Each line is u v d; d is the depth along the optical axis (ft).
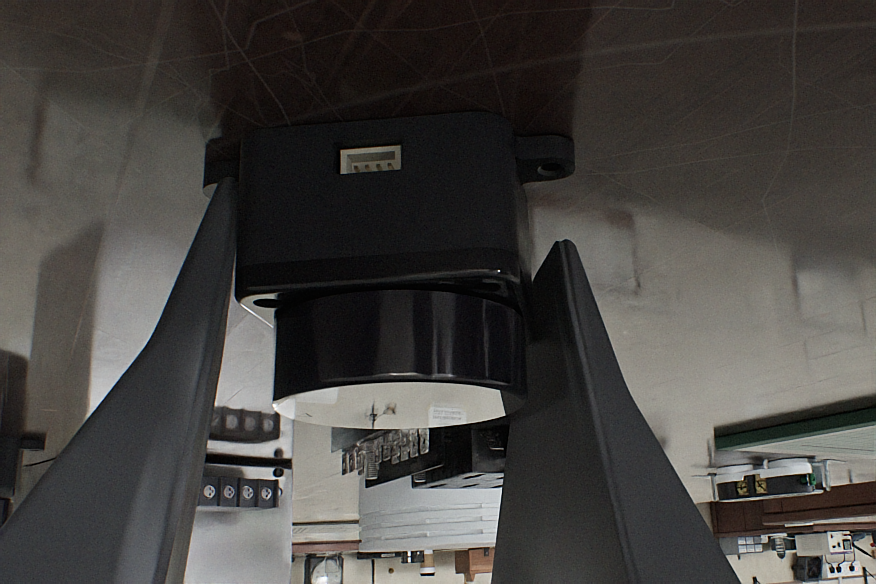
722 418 1.175
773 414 1.165
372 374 0.315
